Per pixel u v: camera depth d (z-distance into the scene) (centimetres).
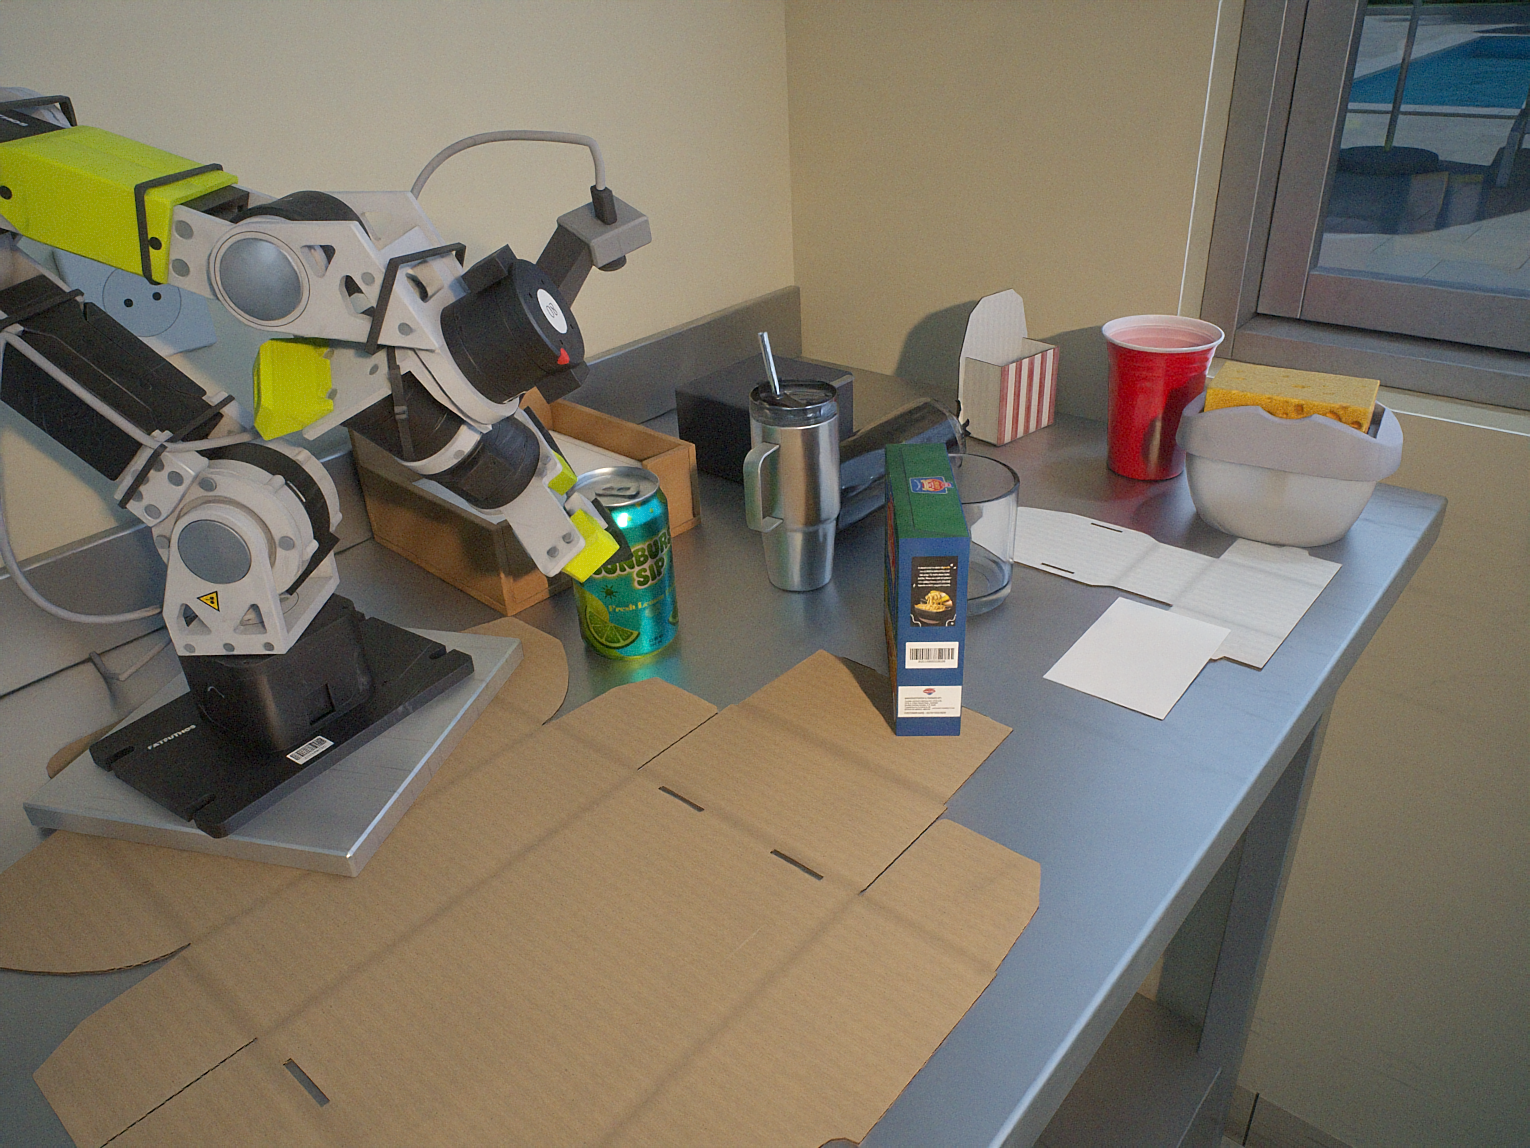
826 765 61.4
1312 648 69.4
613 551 59.2
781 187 120.4
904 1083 43.8
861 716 65.2
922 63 105.3
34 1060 46.8
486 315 50.8
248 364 81.4
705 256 114.6
